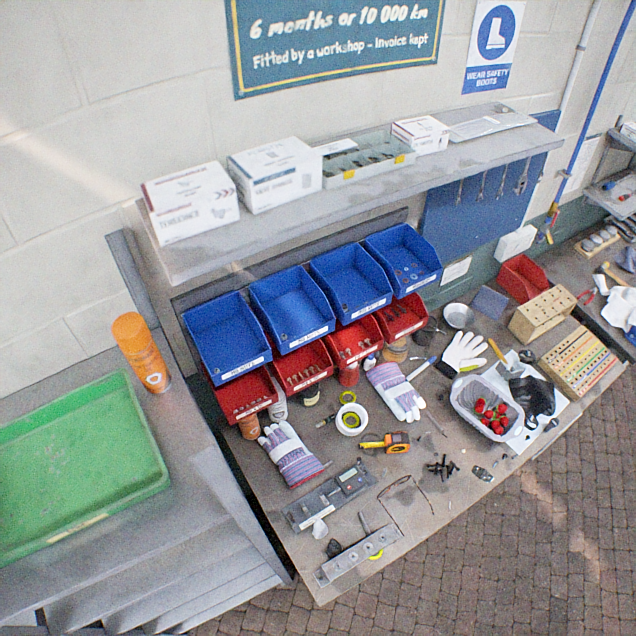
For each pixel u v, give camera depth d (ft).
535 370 5.153
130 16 1.727
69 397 2.661
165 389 2.887
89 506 2.337
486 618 5.623
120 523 2.293
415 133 2.659
